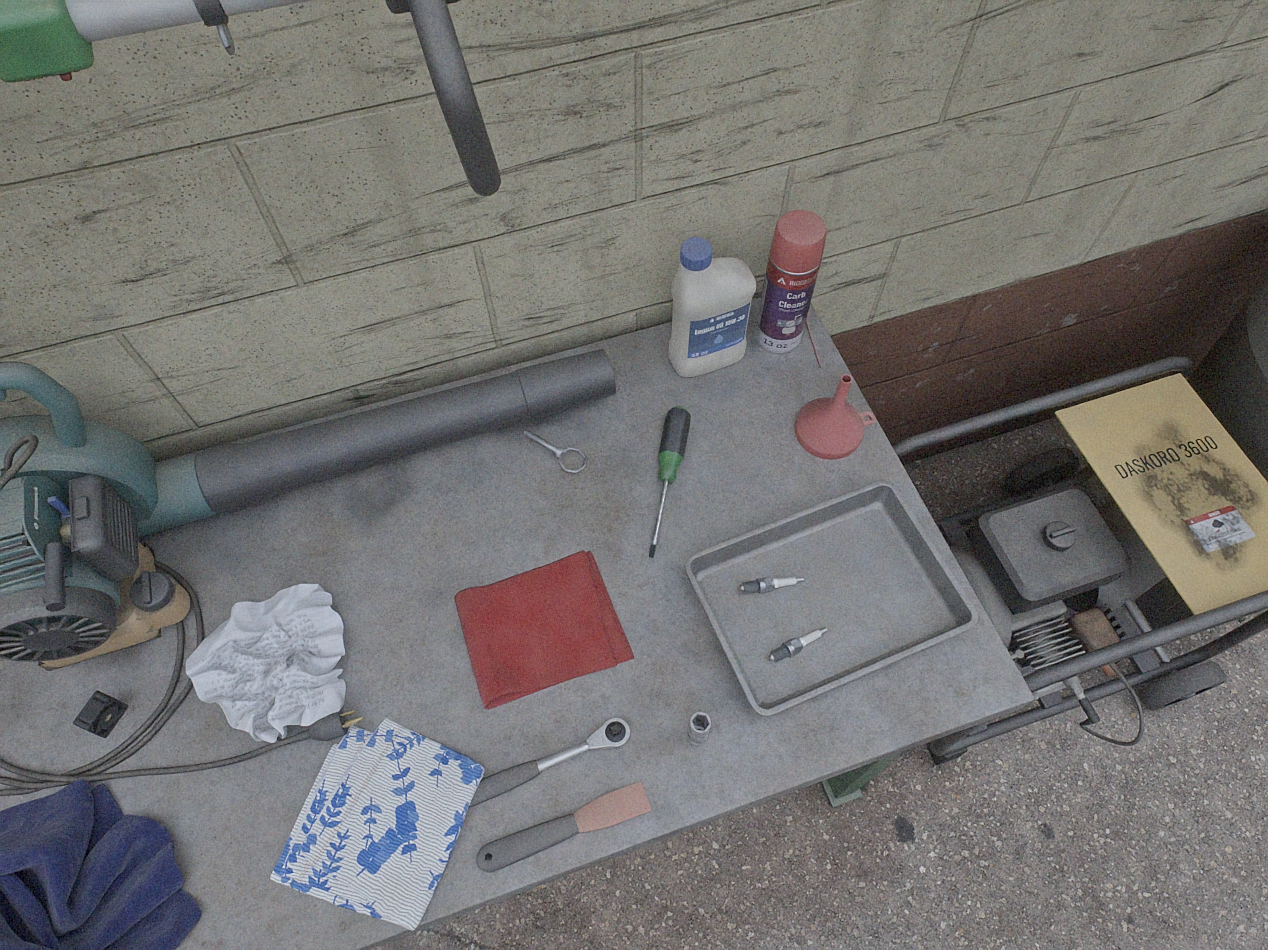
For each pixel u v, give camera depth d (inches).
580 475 46.05
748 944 62.83
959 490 80.13
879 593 42.62
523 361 50.16
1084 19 42.42
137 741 39.70
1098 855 65.51
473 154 23.05
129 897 35.66
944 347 65.10
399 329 44.70
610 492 45.55
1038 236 56.79
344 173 36.07
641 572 43.40
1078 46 43.78
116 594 38.56
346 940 35.84
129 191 33.74
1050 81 45.19
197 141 32.93
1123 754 68.95
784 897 64.24
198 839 37.72
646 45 35.68
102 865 36.02
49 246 34.61
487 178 23.94
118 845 36.46
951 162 47.90
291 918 36.24
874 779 68.12
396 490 45.70
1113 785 67.85
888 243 52.13
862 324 58.71
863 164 45.73
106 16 20.24
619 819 37.64
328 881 36.54
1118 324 71.40
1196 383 68.50
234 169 34.35
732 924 63.43
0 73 20.34
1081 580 58.93
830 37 38.34
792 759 39.07
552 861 37.16
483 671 40.26
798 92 40.30
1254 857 65.45
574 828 37.27
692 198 43.71
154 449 46.31
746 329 47.61
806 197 46.40
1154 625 59.46
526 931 63.32
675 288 43.91
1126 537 64.45
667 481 45.20
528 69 34.84
